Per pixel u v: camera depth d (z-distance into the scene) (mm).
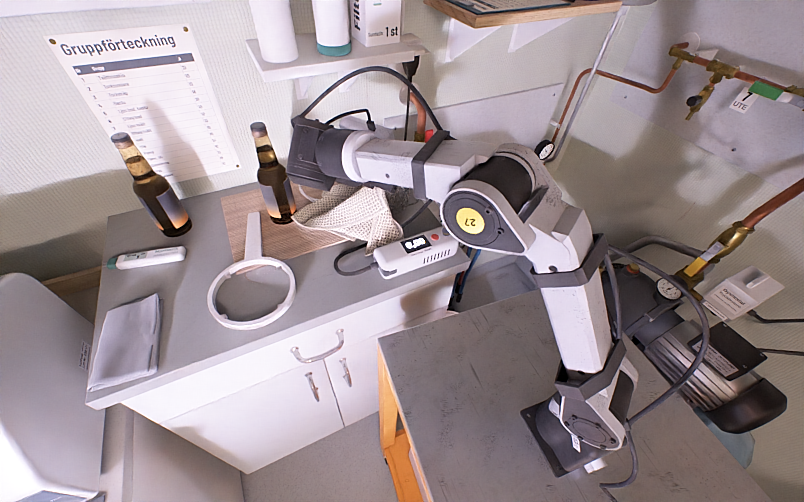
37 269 772
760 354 789
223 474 1024
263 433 902
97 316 588
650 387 533
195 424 711
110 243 701
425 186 323
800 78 730
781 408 755
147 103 643
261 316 597
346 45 591
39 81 562
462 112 974
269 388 743
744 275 744
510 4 660
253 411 786
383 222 686
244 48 653
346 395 973
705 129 907
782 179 803
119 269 657
